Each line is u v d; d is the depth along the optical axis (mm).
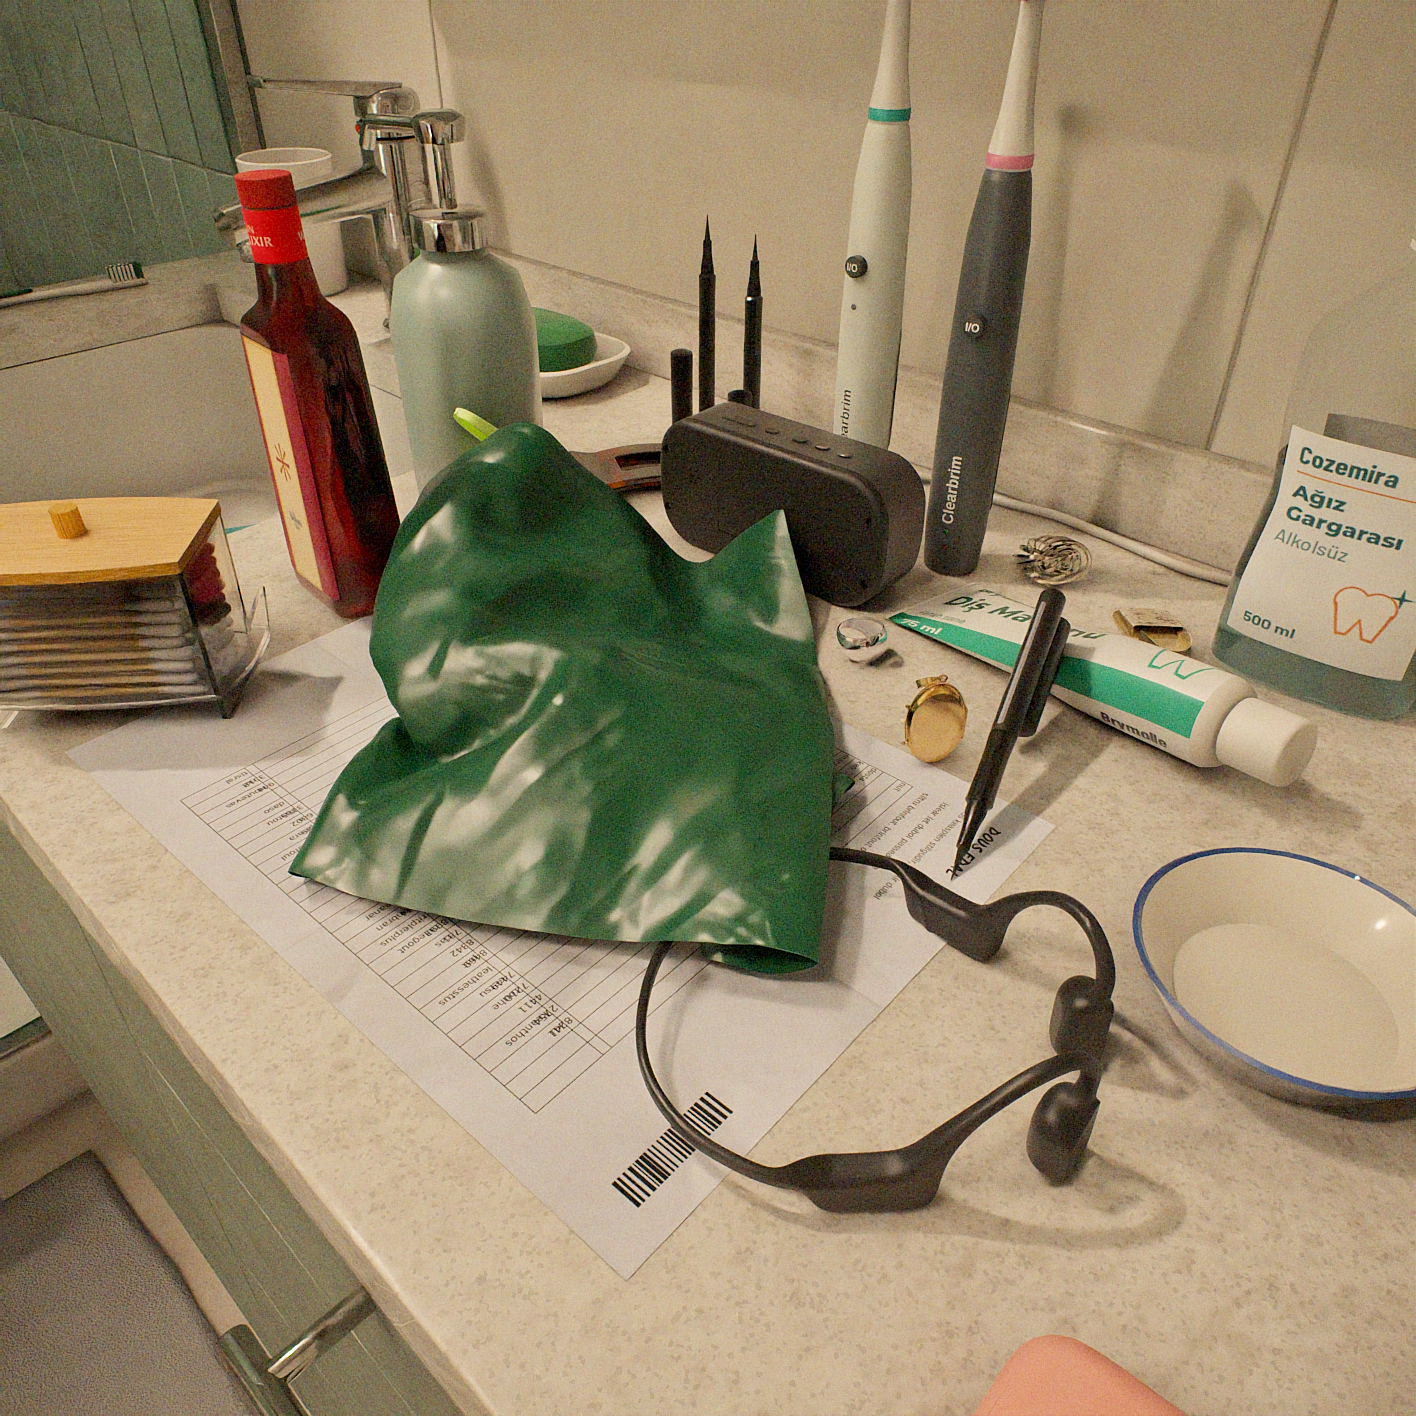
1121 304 527
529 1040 310
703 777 356
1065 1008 294
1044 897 300
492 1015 316
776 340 665
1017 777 405
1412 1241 264
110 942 350
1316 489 406
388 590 437
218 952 336
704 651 429
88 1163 1209
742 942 314
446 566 440
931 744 405
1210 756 392
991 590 516
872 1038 311
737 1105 293
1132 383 539
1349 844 376
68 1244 1136
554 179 761
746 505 512
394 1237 264
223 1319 1082
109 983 517
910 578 525
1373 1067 299
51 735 424
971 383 471
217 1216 646
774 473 492
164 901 353
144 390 929
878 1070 302
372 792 369
